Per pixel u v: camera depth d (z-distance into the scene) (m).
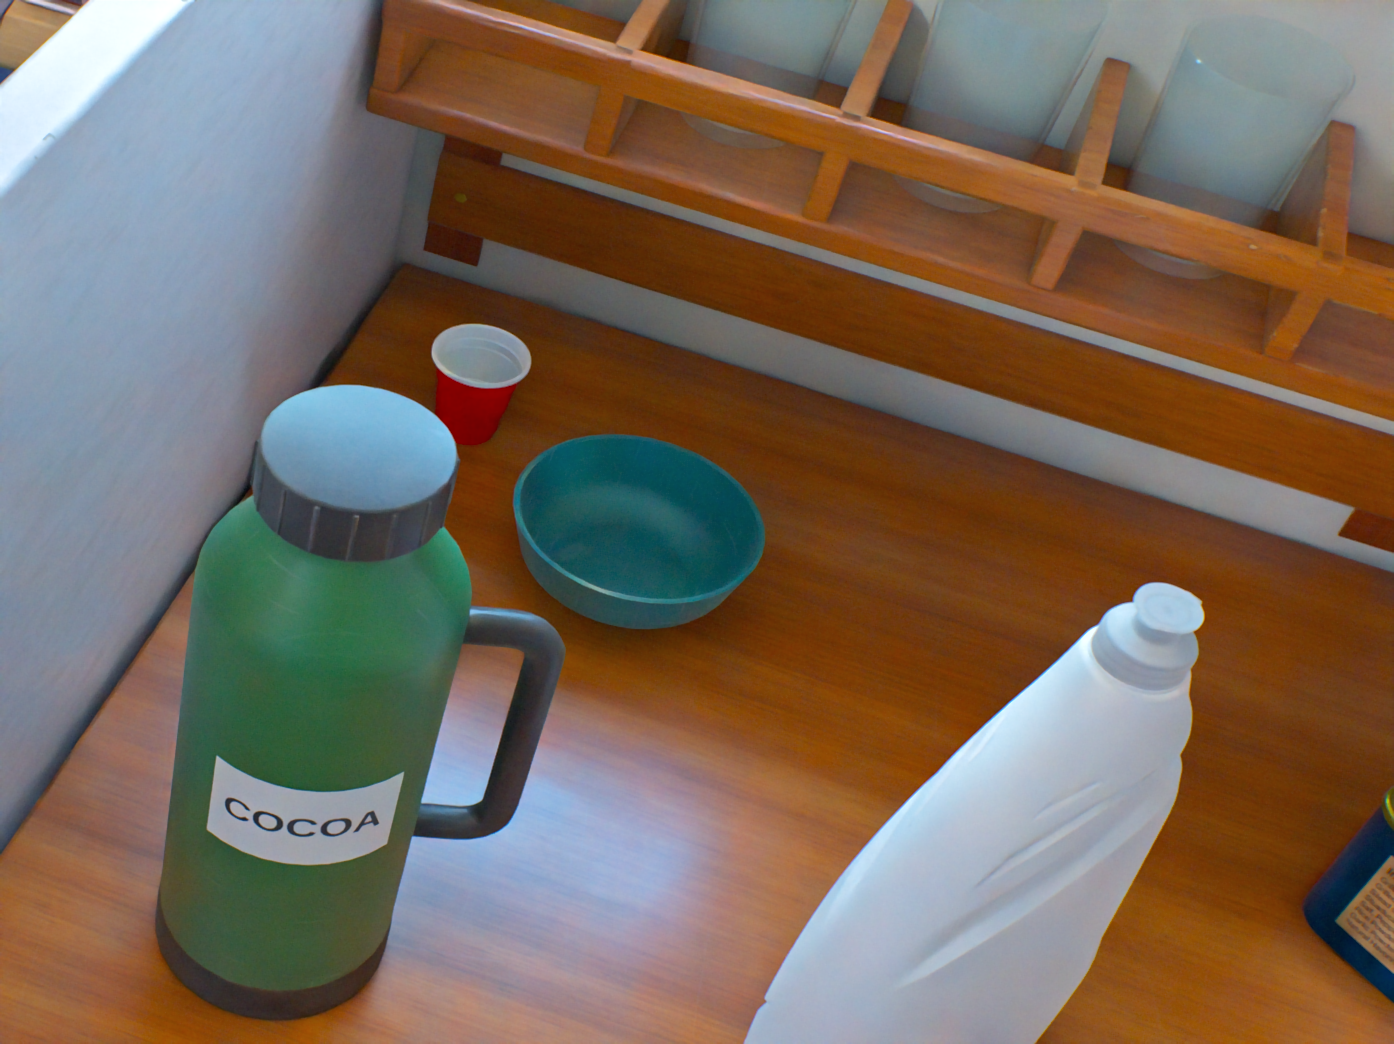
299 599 0.669
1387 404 0.908
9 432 0.717
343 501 0.642
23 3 1.136
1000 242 0.952
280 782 0.718
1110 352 1.086
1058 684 0.673
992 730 0.687
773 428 1.137
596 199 1.130
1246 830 0.968
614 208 1.128
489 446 1.097
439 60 1.007
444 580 0.688
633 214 1.127
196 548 1.020
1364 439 1.063
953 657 1.026
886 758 0.973
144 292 0.799
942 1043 0.734
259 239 0.923
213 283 0.881
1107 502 1.126
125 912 0.860
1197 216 0.889
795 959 0.737
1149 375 1.082
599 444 1.047
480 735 0.953
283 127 0.894
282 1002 0.821
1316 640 1.067
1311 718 1.026
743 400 1.151
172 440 0.910
